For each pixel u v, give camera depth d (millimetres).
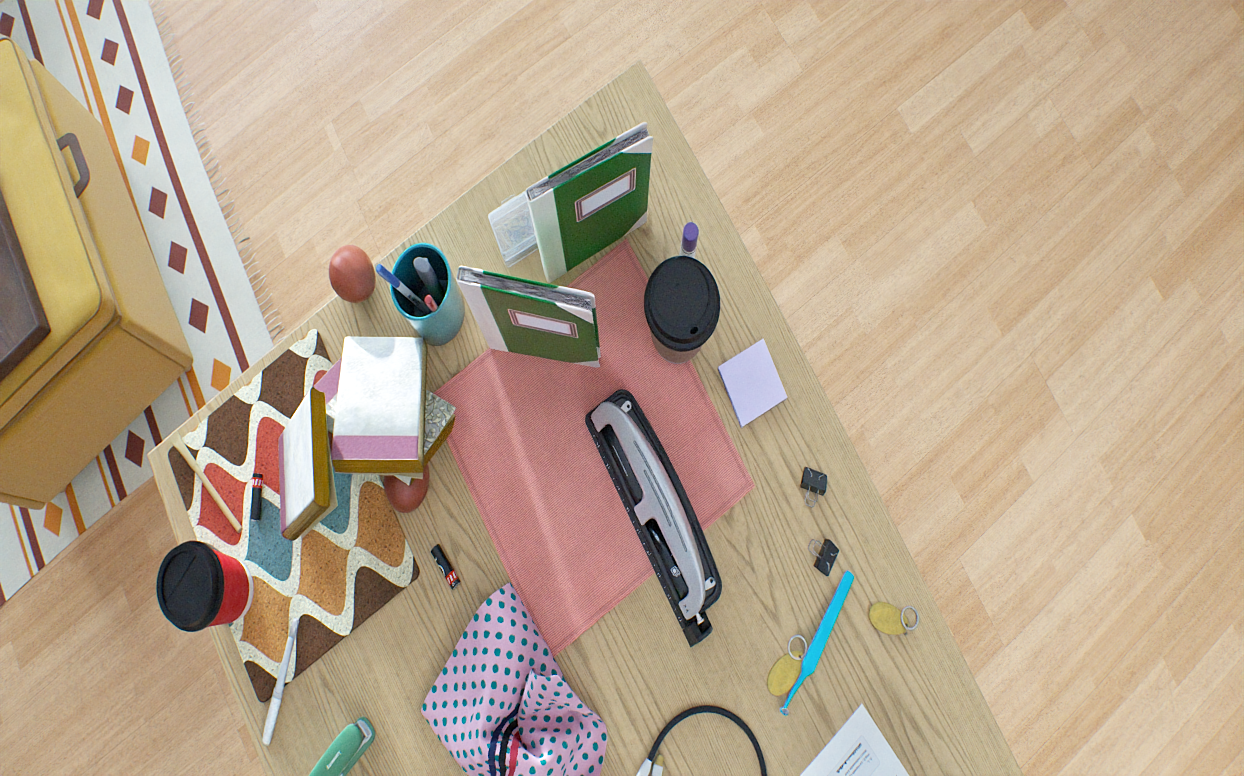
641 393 1051
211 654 1713
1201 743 1643
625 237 1094
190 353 1762
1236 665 1673
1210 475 1756
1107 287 1845
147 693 1696
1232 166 1903
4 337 1393
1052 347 1820
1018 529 1743
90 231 1534
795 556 1013
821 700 980
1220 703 1659
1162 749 1644
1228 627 1690
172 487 1037
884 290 1850
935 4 1990
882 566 1009
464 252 1093
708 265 1085
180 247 1888
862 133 1923
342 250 1039
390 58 1977
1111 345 1819
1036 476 1764
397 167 1921
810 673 967
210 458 1040
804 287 1853
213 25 2008
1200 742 1644
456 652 972
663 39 1975
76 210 1480
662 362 1058
